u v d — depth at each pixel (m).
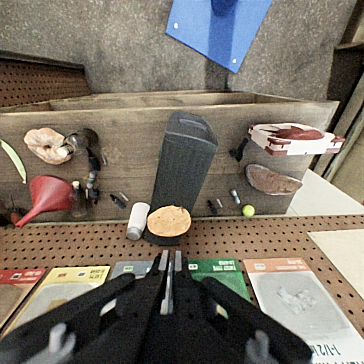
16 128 0.343
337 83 1.068
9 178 0.417
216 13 0.845
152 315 0.074
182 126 0.230
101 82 1.041
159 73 1.019
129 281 0.095
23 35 0.904
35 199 0.388
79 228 0.465
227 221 0.473
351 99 1.072
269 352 0.064
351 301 0.293
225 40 0.922
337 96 1.114
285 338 0.064
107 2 0.836
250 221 0.466
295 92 1.095
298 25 0.900
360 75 1.044
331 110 0.333
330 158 1.242
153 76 1.027
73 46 0.935
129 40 0.924
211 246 0.400
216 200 0.475
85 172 0.411
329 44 0.950
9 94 0.572
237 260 0.367
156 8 0.852
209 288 0.093
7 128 0.343
